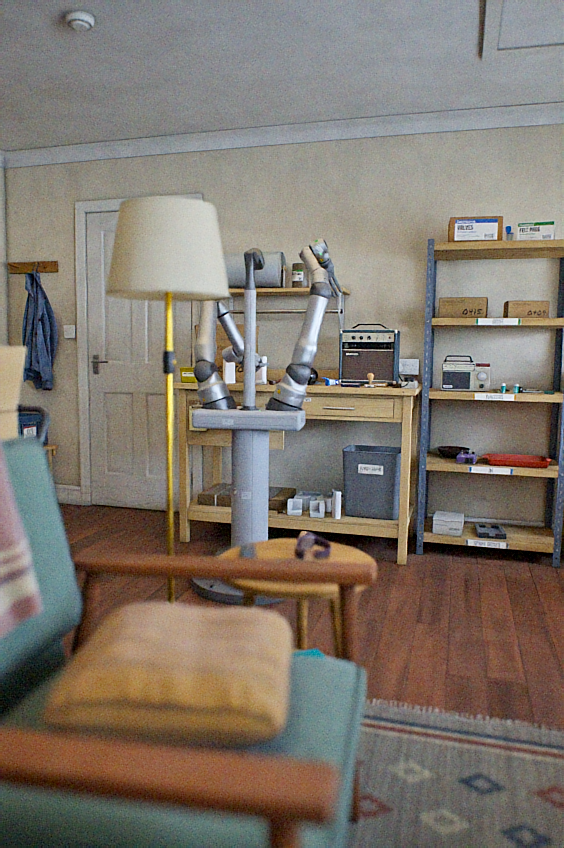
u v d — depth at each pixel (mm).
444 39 2636
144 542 3558
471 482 3670
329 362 3827
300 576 1363
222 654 1043
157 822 841
